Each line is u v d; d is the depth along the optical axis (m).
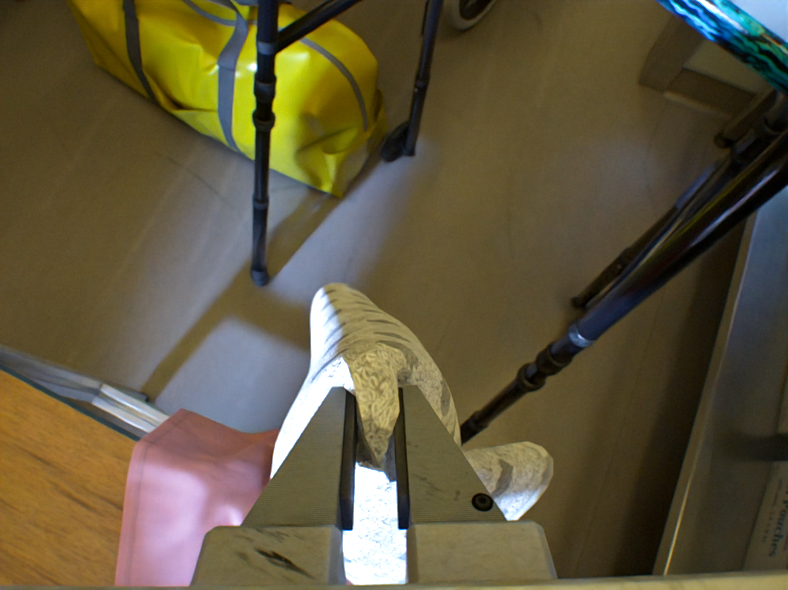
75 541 0.397
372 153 1.323
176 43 1.058
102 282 1.201
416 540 0.078
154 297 1.193
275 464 0.192
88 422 0.424
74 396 0.850
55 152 1.303
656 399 1.151
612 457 1.110
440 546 0.077
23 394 0.429
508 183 1.307
